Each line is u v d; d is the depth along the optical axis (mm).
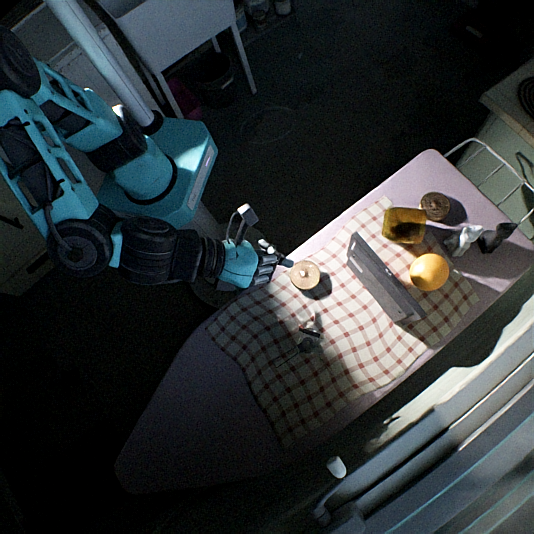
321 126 1840
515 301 735
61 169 340
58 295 1860
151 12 1194
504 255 676
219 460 672
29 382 1755
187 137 860
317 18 2070
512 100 752
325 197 1727
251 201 1795
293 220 1725
